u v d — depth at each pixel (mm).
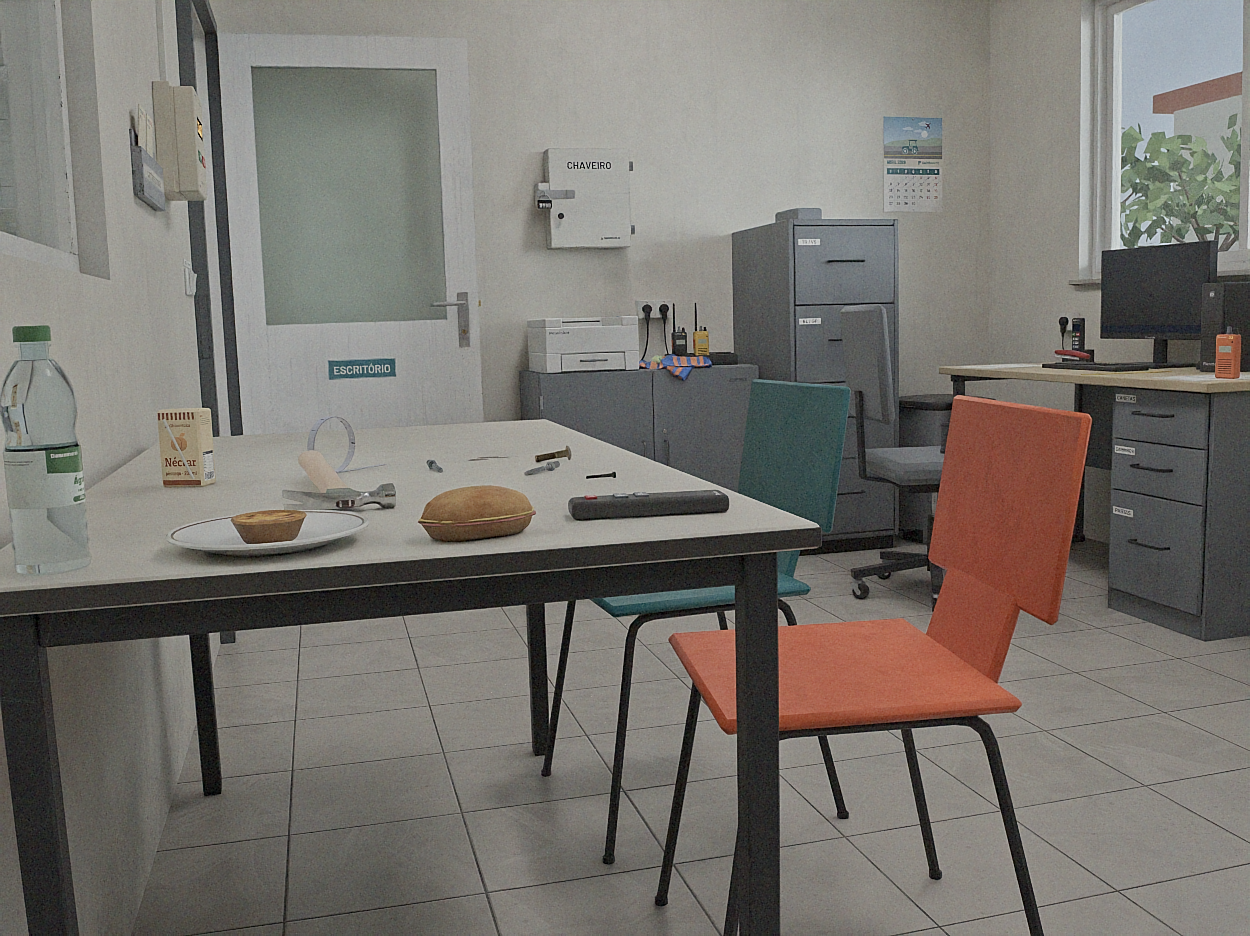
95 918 1529
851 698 1428
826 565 4288
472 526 1067
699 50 4734
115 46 2145
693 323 4868
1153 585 3308
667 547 1075
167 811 2212
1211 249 3593
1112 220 4522
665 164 4754
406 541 1088
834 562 4336
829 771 2101
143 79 2501
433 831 2113
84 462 1674
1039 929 1444
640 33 4662
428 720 2720
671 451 4442
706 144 4790
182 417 1514
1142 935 1668
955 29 5020
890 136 4996
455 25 4470
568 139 4638
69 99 1922
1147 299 3888
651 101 4708
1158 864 1883
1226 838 1963
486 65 4519
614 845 1968
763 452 2320
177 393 2804
